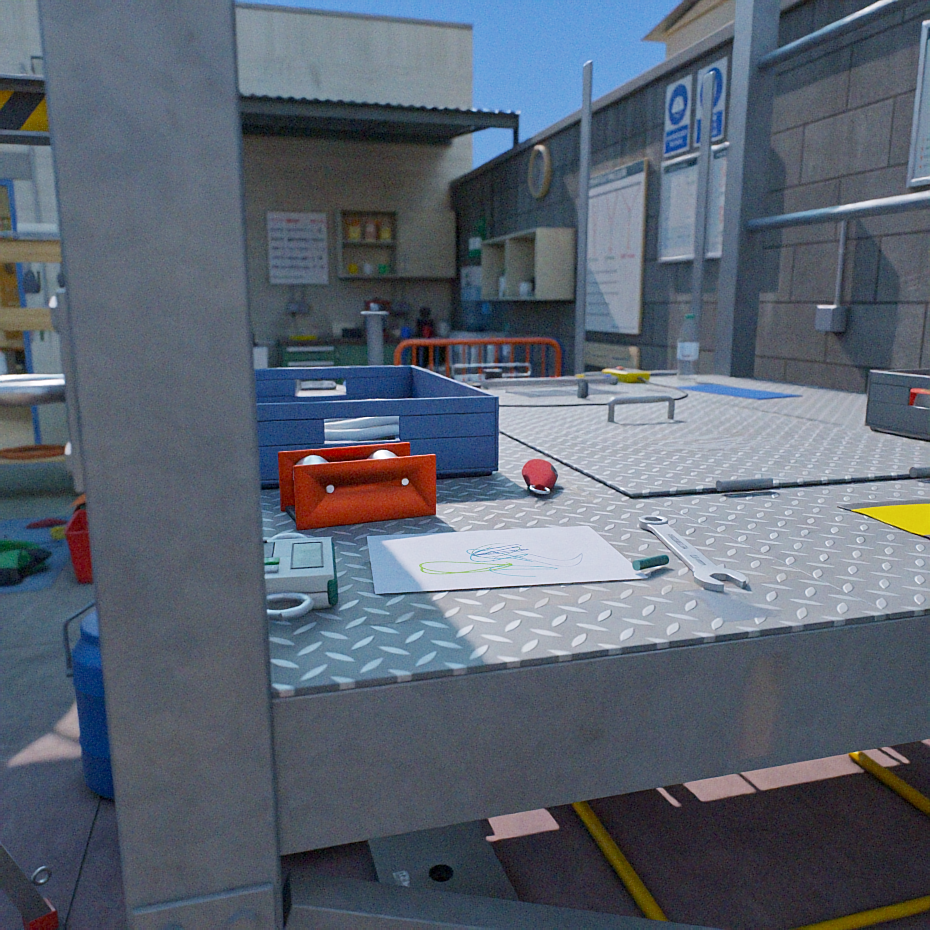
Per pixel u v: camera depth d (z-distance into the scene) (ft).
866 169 8.161
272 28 21.488
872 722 2.234
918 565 2.568
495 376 8.251
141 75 1.420
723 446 4.512
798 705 2.149
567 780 1.994
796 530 2.962
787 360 9.502
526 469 3.615
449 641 1.993
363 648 1.953
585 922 2.270
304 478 2.930
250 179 22.057
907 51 7.593
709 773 2.111
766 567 2.549
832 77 8.549
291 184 22.369
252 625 1.666
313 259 22.850
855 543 2.803
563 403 6.683
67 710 7.881
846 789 6.600
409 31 22.438
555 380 8.000
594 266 14.321
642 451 4.389
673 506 3.311
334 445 3.623
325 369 5.468
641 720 2.020
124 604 1.588
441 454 3.769
